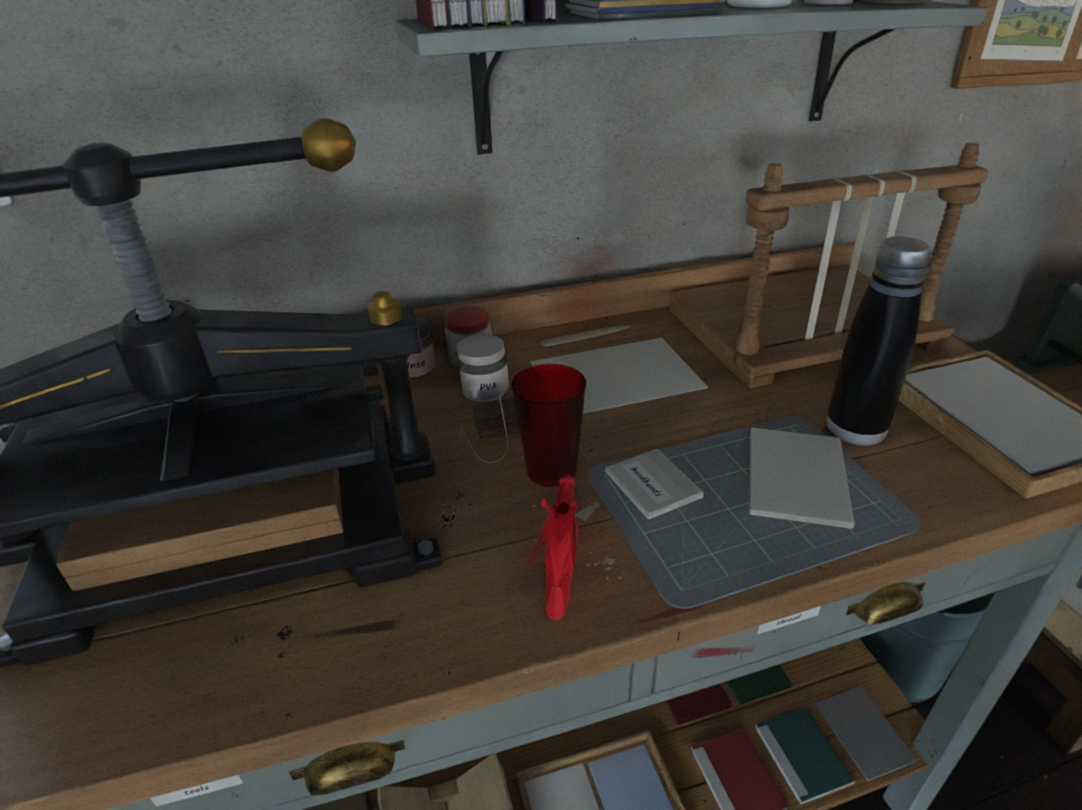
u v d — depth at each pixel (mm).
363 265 987
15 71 741
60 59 748
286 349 617
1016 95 1158
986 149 1203
